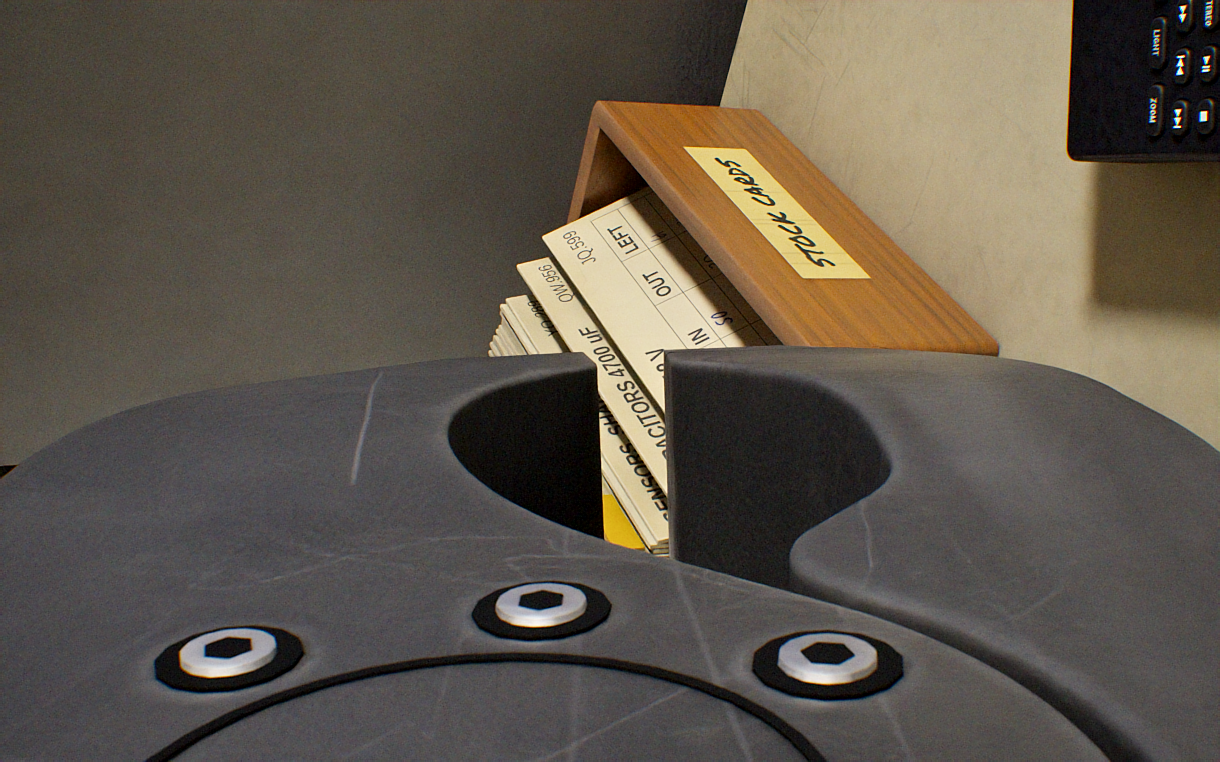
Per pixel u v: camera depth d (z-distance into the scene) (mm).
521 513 77
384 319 603
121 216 540
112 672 62
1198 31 338
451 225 592
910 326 431
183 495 81
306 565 71
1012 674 61
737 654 61
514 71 568
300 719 57
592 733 56
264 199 557
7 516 79
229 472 84
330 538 75
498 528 75
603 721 57
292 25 527
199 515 78
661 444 454
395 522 76
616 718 57
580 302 512
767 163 506
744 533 116
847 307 433
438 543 74
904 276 457
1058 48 413
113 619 66
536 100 577
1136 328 390
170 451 89
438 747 55
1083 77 370
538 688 59
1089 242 404
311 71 538
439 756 55
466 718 57
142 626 66
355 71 544
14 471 87
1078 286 408
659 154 493
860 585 67
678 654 62
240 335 583
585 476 122
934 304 446
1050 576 67
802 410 105
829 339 415
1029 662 60
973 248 445
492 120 575
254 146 545
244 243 563
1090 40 367
